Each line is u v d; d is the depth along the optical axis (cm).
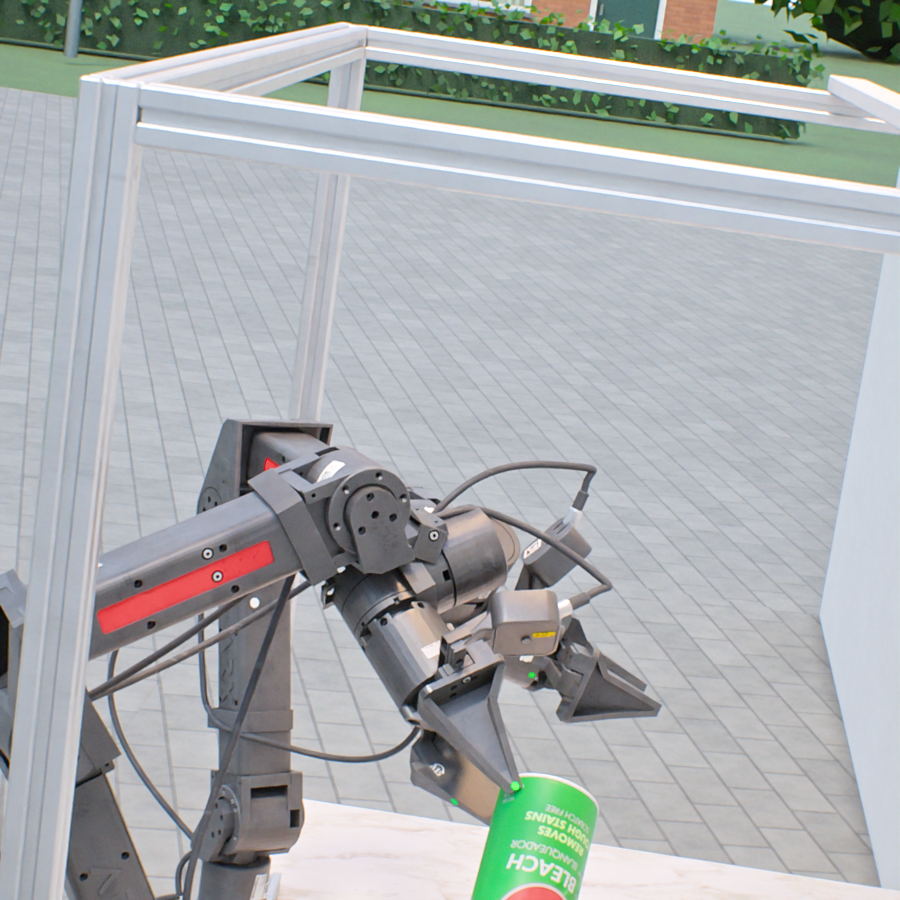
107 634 146.3
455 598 157.9
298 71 174.1
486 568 157.0
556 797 145.8
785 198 111.8
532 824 144.6
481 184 112.6
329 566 151.9
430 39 221.7
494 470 171.4
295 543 150.4
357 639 155.4
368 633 155.3
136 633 147.2
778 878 238.5
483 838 238.1
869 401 578.0
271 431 195.7
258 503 151.4
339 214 225.8
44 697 120.4
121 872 151.1
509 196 112.7
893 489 505.1
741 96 221.6
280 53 162.5
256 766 198.3
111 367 116.5
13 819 121.2
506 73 221.9
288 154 113.0
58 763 120.4
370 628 153.8
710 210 112.2
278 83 163.8
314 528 150.6
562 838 144.5
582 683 171.0
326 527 151.7
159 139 113.2
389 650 152.6
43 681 120.2
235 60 142.9
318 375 229.3
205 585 148.6
